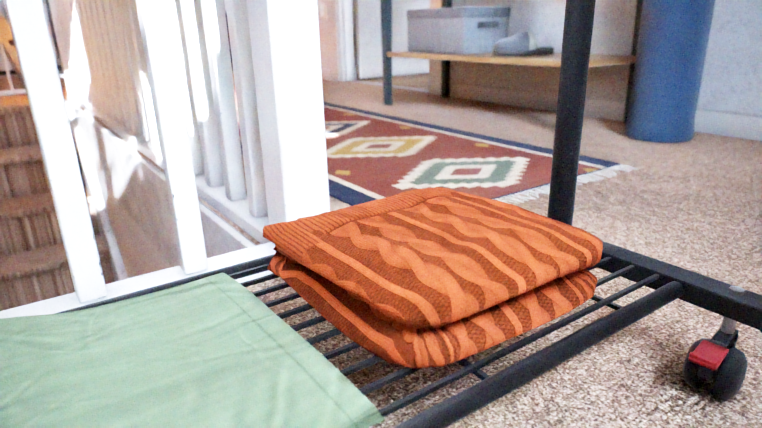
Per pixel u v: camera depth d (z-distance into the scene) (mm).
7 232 2354
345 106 2258
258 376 375
